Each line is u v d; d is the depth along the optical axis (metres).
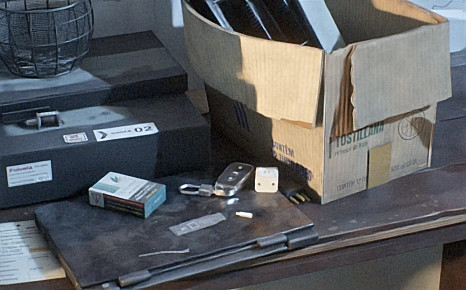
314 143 1.471
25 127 1.526
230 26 1.605
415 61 1.470
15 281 1.337
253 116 1.563
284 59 1.433
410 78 1.473
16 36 1.707
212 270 1.382
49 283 1.333
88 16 1.595
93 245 1.368
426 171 1.582
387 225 1.453
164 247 1.363
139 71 1.622
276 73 1.451
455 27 1.983
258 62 1.466
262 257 1.401
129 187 1.453
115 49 1.701
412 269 2.203
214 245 1.366
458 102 1.795
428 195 1.519
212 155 1.634
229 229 1.400
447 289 2.157
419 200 1.507
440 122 1.728
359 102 1.437
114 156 1.506
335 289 2.155
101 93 1.577
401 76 1.465
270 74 1.459
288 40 1.648
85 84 1.581
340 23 1.689
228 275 1.403
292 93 1.442
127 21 1.760
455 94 1.824
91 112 1.566
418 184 1.548
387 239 1.469
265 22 1.639
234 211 1.440
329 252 1.444
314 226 1.449
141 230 1.399
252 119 1.572
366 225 1.449
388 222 1.456
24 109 1.545
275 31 1.644
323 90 1.422
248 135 1.613
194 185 1.495
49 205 1.458
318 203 1.503
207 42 1.531
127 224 1.413
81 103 1.572
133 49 1.701
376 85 1.446
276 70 1.449
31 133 1.509
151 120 1.542
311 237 1.400
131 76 1.606
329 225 1.451
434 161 1.610
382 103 1.461
